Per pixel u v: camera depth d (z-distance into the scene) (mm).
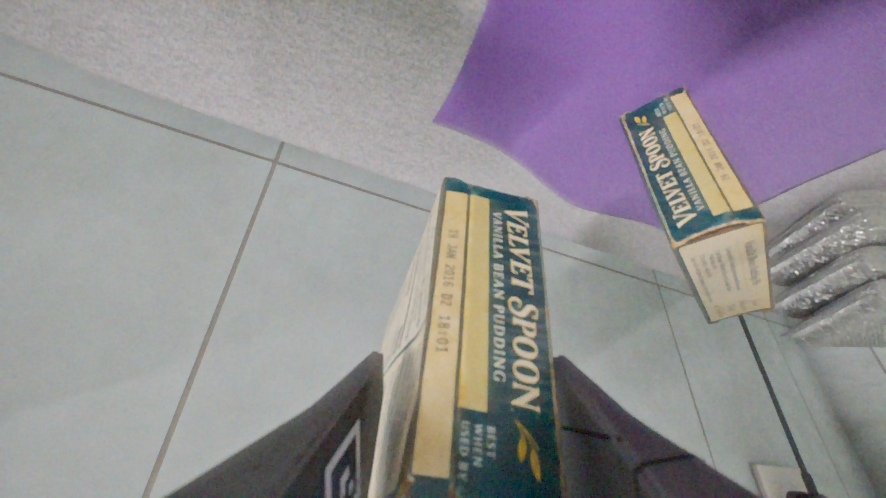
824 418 534
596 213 286
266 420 244
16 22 183
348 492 68
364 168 259
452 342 83
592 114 210
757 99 198
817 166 236
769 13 164
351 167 378
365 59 191
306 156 360
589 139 226
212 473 50
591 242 319
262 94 211
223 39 185
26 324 216
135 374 226
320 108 217
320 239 324
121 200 269
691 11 164
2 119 261
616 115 211
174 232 275
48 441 197
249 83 205
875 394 524
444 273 95
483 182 263
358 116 221
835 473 483
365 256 335
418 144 237
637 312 465
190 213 286
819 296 257
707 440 410
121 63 199
